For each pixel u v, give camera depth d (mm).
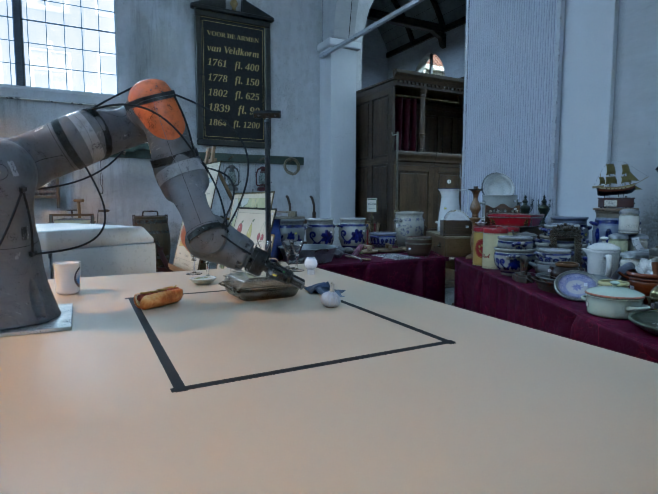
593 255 2007
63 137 1198
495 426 657
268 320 1240
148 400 741
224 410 706
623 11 2847
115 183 5180
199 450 592
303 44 6061
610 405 726
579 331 1489
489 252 2489
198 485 520
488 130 3685
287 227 2999
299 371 868
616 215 2534
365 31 5114
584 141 3058
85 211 5067
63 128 1202
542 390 783
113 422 667
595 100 2984
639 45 2776
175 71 5373
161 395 760
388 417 684
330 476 537
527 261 2063
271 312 1329
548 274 2011
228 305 1417
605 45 2915
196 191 1297
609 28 2889
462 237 3043
